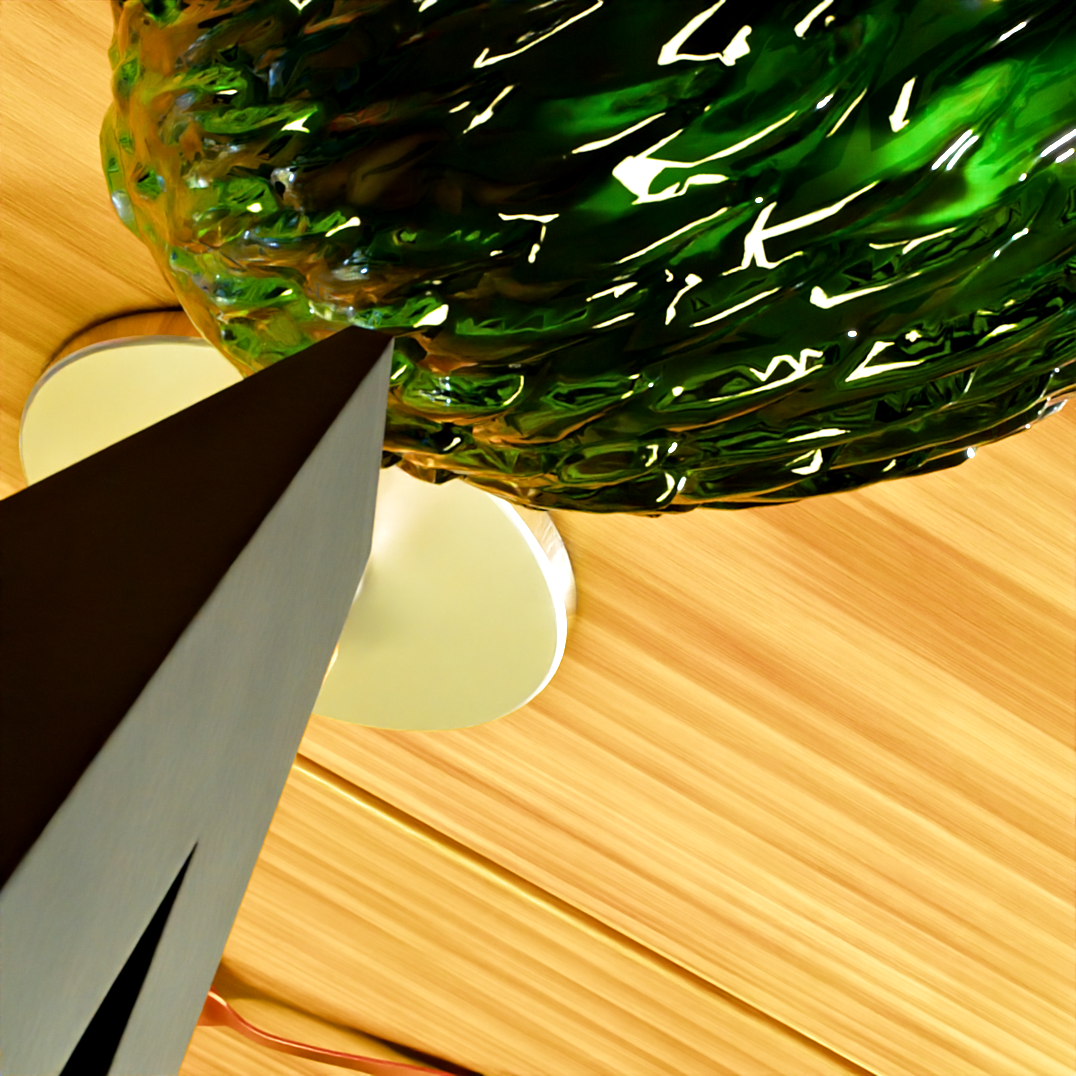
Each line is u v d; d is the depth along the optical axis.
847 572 0.207
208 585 0.051
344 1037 0.359
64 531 0.052
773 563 0.210
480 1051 0.342
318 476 0.060
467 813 0.277
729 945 0.280
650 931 0.285
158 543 0.052
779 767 0.240
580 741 0.252
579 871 0.279
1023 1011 0.266
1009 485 0.189
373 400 0.065
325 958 0.334
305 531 0.060
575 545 0.220
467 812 0.277
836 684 0.223
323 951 0.332
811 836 0.250
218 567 0.052
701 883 0.269
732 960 0.283
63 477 0.054
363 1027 0.352
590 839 0.270
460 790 0.272
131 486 0.054
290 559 0.059
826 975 0.277
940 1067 0.286
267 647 0.059
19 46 0.190
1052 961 0.253
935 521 0.196
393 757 0.272
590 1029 0.318
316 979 0.342
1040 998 0.261
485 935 0.305
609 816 0.264
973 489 0.191
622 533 0.215
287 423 0.059
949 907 0.252
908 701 0.221
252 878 0.319
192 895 0.058
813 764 0.237
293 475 0.056
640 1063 0.322
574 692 0.243
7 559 0.050
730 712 0.235
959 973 0.264
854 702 0.225
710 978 0.290
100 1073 0.053
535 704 0.249
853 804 0.241
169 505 0.054
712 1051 0.309
